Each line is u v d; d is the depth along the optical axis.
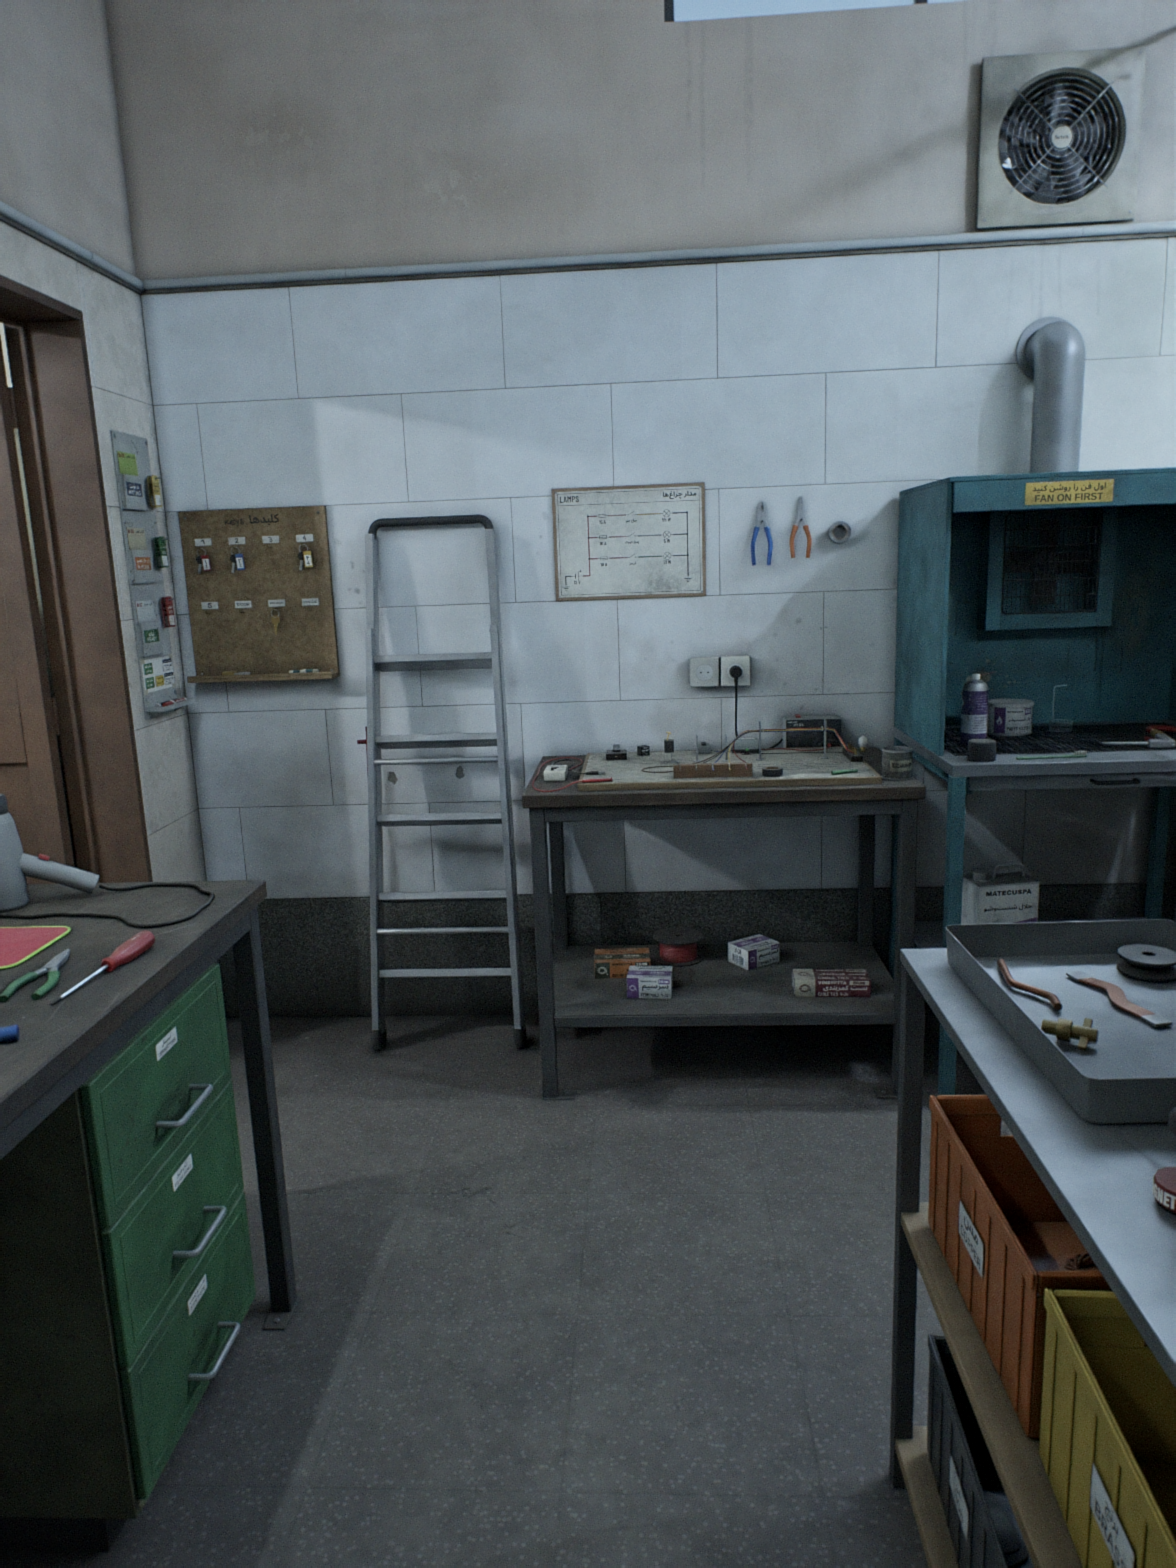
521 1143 2.660
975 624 3.075
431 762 3.104
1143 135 2.831
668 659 3.172
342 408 3.080
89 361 2.759
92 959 1.571
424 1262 2.216
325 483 3.126
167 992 1.583
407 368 3.047
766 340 2.976
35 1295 1.496
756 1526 1.583
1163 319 2.907
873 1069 2.973
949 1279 1.397
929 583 2.724
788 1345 1.944
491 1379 1.889
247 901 1.863
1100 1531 0.945
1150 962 1.336
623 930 3.345
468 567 3.151
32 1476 1.559
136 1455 1.548
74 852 3.403
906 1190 1.535
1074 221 2.856
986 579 2.977
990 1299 1.245
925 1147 2.574
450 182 2.952
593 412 3.042
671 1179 2.480
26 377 2.737
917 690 2.872
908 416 2.995
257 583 3.181
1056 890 3.239
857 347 2.966
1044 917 3.258
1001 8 2.790
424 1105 2.867
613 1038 3.229
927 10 2.801
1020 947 1.434
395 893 3.159
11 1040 1.295
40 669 2.860
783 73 2.850
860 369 2.978
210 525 3.154
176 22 2.911
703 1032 3.247
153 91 2.949
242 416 3.101
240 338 3.057
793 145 2.884
